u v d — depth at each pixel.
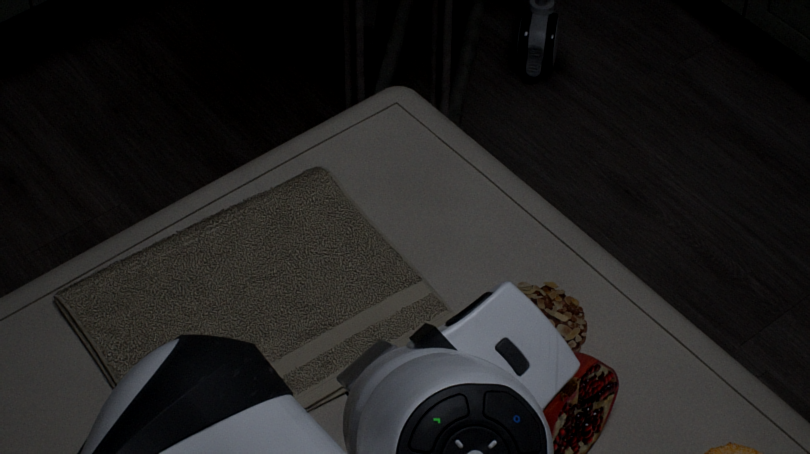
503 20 2.831
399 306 1.439
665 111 2.670
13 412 1.369
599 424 1.345
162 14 2.841
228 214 1.517
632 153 2.601
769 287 2.403
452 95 2.297
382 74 2.325
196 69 2.739
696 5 2.865
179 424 0.681
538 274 1.481
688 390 1.389
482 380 0.681
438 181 1.564
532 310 0.830
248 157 2.591
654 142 2.619
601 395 1.323
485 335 0.817
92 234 2.474
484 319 0.820
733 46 2.787
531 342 0.825
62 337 1.429
